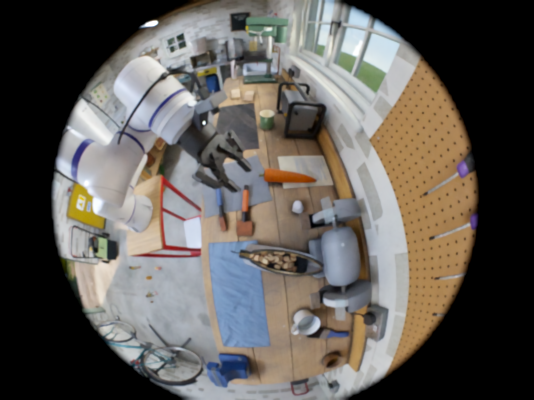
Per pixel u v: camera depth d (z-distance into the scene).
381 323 0.211
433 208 0.139
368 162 0.385
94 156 0.101
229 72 2.101
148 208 0.523
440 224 0.116
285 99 0.625
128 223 0.407
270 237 0.524
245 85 0.984
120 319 0.728
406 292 0.186
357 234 0.451
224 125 0.749
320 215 0.394
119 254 1.189
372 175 0.376
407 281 0.196
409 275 0.184
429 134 0.116
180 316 1.012
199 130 0.194
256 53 1.720
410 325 0.102
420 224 0.178
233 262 0.485
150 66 0.089
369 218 0.409
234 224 0.540
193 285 1.180
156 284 1.128
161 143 1.551
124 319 0.762
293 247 0.511
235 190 0.290
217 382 0.166
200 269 1.252
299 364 0.297
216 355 0.833
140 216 0.458
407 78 0.106
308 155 0.669
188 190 1.574
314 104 0.498
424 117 0.112
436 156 0.114
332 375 0.318
